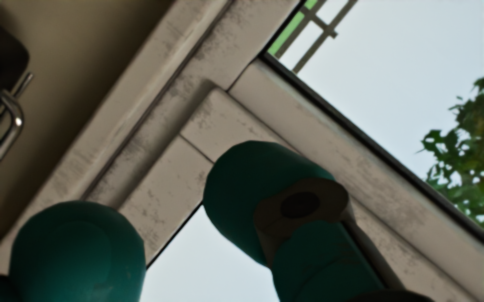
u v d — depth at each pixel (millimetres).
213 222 176
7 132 725
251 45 760
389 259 773
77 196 797
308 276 137
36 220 142
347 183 782
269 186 161
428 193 796
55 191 754
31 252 137
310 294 133
